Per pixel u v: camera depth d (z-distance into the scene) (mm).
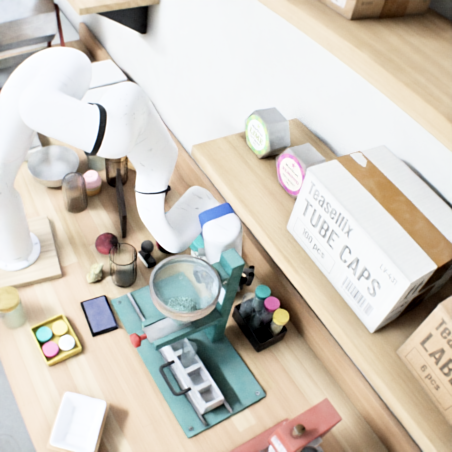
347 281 605
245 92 1017
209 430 919
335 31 443
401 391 542
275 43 875
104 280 1122
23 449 1594
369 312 583
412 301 585
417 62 430
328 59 772
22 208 1001
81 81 730
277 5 493
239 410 951
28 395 901
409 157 695
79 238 1193
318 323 1039
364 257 562
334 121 813
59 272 1095
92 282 1113
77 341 984
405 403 532
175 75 1275
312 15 462
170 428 910
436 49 465
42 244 1140
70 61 727
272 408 971
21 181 1293
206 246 917
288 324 1119
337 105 793
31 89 661
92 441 821
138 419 912
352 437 946
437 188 667
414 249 539
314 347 1067
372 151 654
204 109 1198
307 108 863
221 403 947
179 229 879
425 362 532
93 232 1213
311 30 464
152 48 1346
